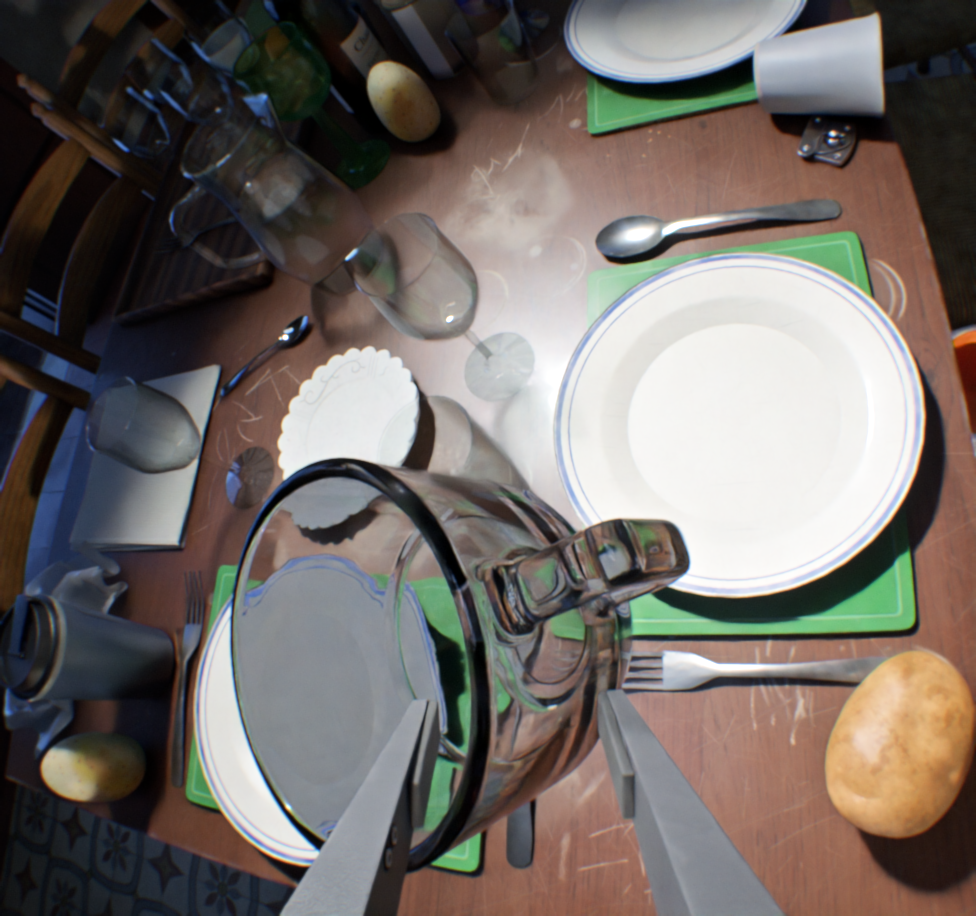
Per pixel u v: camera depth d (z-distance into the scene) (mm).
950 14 838
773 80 479
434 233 646
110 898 1442
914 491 390
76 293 1046
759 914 63
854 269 450
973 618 351
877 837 332
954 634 353
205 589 612
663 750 105
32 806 1666
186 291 795
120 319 818
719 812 375
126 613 650
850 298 424
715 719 396
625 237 548
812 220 483
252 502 623
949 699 301
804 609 391
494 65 707
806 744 368
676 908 72
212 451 673
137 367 792
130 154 1315
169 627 616
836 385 423
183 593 623
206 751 515
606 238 551
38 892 1549
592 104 614
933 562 372
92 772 504
